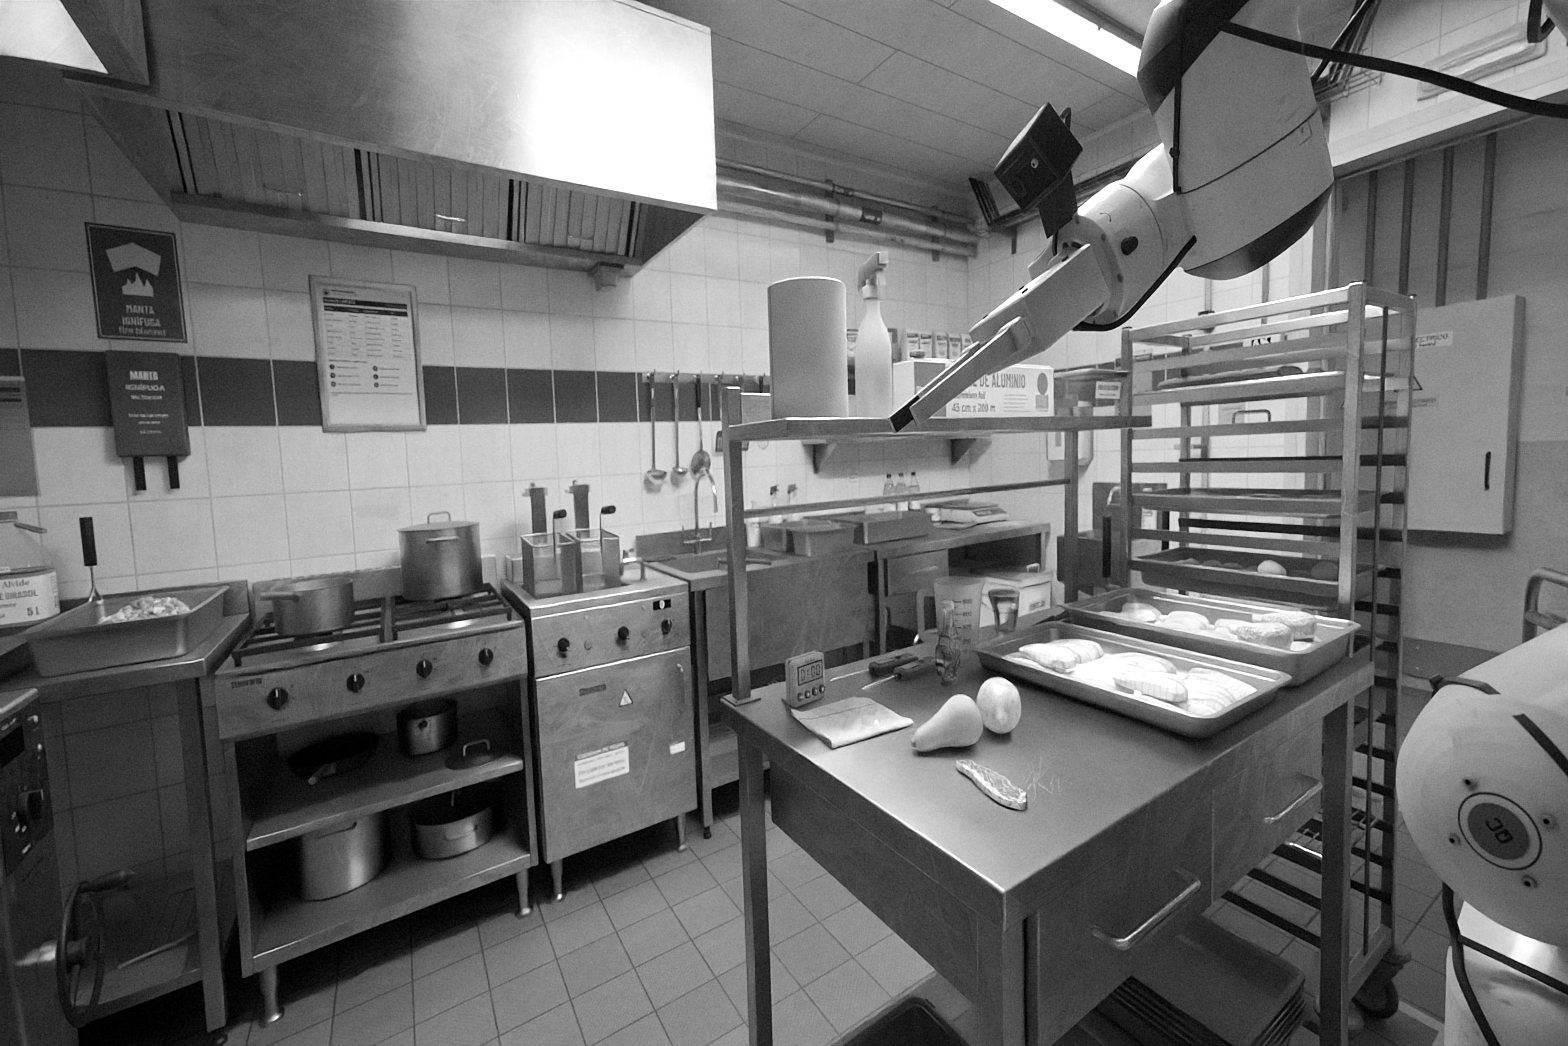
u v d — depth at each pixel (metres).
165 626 1.823
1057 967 0.801
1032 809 0.883
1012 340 0.531
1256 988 1.522
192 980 1.866
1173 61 0.485
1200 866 1.003
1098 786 0.934
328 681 1.956
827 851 1.158
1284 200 0.485
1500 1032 0.379
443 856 2.319
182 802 2.359
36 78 2.093
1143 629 1.476
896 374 1.400
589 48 2.079
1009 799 0.888
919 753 1.060
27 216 2.097
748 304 3.548
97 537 2.213
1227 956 1.588
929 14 2.577
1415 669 3.944
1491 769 0.319
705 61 2.303
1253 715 1.147
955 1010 1.585
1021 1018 0.791
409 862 2.320
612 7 2.114
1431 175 3.774
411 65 1.816
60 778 2.193
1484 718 0.328
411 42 1.814
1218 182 0.499
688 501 3.402
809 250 3.755
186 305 2.305
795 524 3.558
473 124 1.906
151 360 2.232
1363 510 1.658
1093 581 3.437
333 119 1.726
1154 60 0.496
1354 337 1.471
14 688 1.644
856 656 4.089
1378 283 3.986
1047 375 1.608
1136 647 1.437
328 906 2.113
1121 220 0.556
